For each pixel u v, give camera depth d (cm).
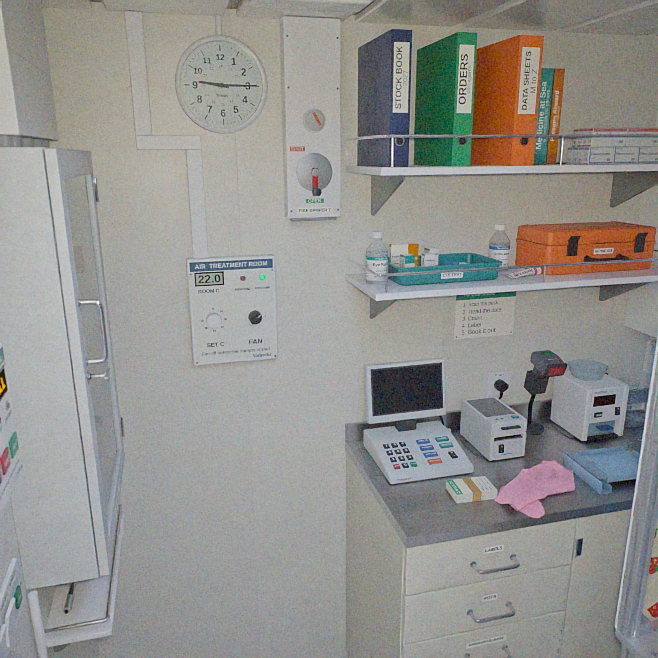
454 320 189.8
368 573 177.4
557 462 176.2
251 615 200.3
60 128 148.4
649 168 158.6
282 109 159.1
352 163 168.9
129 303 163.7
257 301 168.9
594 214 192.8
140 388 170.6
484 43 169.3
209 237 164.4
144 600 188.8
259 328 171.1
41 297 101.2
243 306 168.2
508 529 149.3
